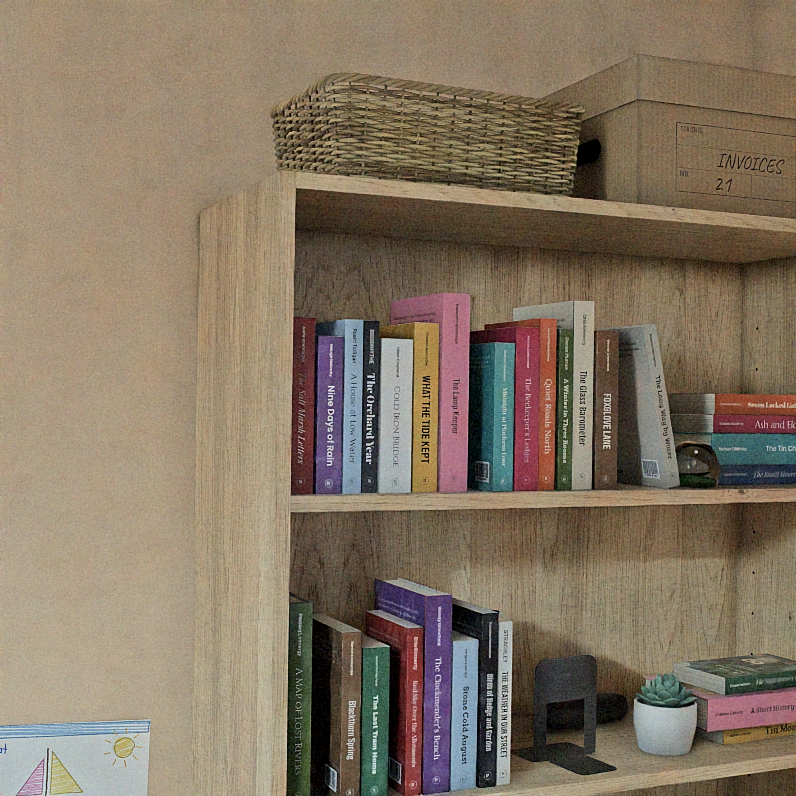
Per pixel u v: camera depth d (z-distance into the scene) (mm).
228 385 1545
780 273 1937
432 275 1803
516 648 1859
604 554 1919
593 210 1533
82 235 1641
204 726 1624
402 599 1537
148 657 1677
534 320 1552
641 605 1946
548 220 1591
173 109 1689
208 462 1624
